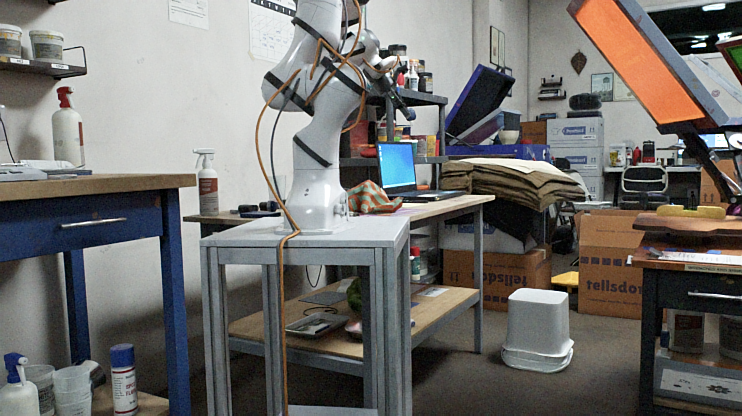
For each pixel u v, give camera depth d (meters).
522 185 3.072
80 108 1.941
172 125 2.290
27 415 1.347
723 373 1.900
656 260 1.654
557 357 2.375
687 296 1.634
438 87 4.698
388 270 1.135
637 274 3.073
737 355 2.051
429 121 4.557
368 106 3.653
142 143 2.167
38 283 1.834
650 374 1.703
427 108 4.514
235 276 2.639
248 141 2.689
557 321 2.386
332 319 2.143
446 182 3.279
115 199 1.438
